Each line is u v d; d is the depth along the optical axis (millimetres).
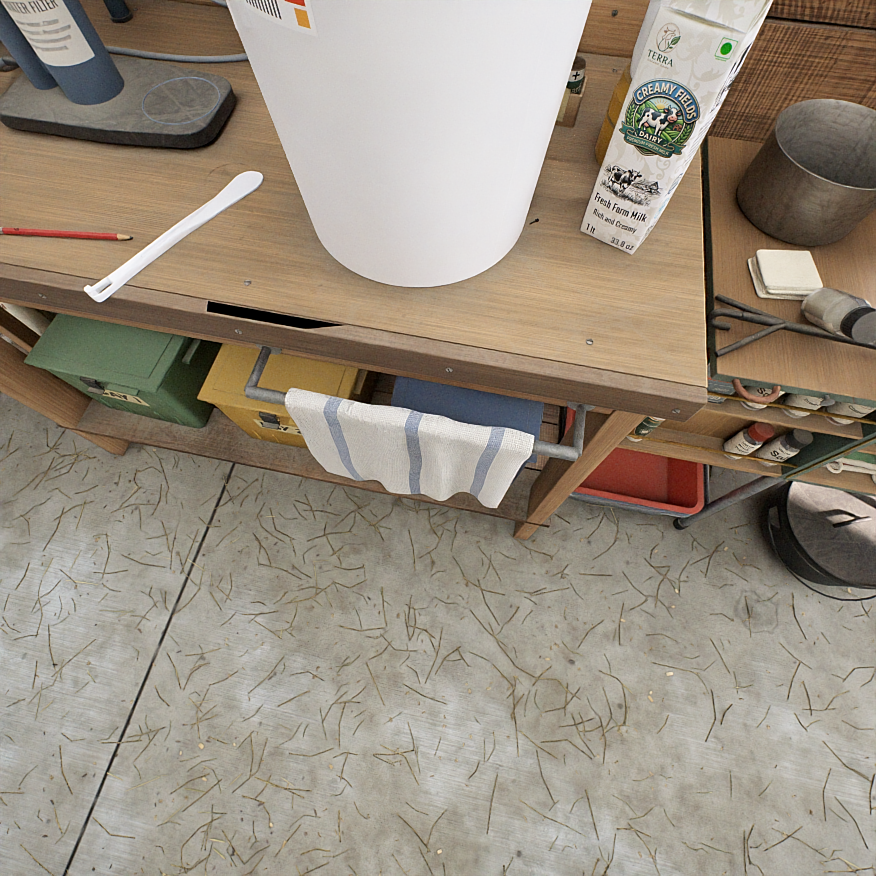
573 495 1191
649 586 1222
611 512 1301
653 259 521
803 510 1152
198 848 998
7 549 1251
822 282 587
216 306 490
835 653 1159
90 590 1209
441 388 958
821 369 535
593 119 620
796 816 1026
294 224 539
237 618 1184
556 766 1061
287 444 1150
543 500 921
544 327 482
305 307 491
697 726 1094
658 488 1288
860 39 625
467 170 372
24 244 525
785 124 605
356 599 1204
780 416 716
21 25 511
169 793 1036
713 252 607
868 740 1085
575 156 590
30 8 495
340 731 1086
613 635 1173
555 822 1019
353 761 1062
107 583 1217
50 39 521
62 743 1073
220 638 1165
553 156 590
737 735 1087
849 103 588
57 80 565
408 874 982
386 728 1089
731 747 1077
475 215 422
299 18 280
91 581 1219
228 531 1274
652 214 471
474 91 314
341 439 598
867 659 1154
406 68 293
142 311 509
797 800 1038
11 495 1311
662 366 464
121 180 568
